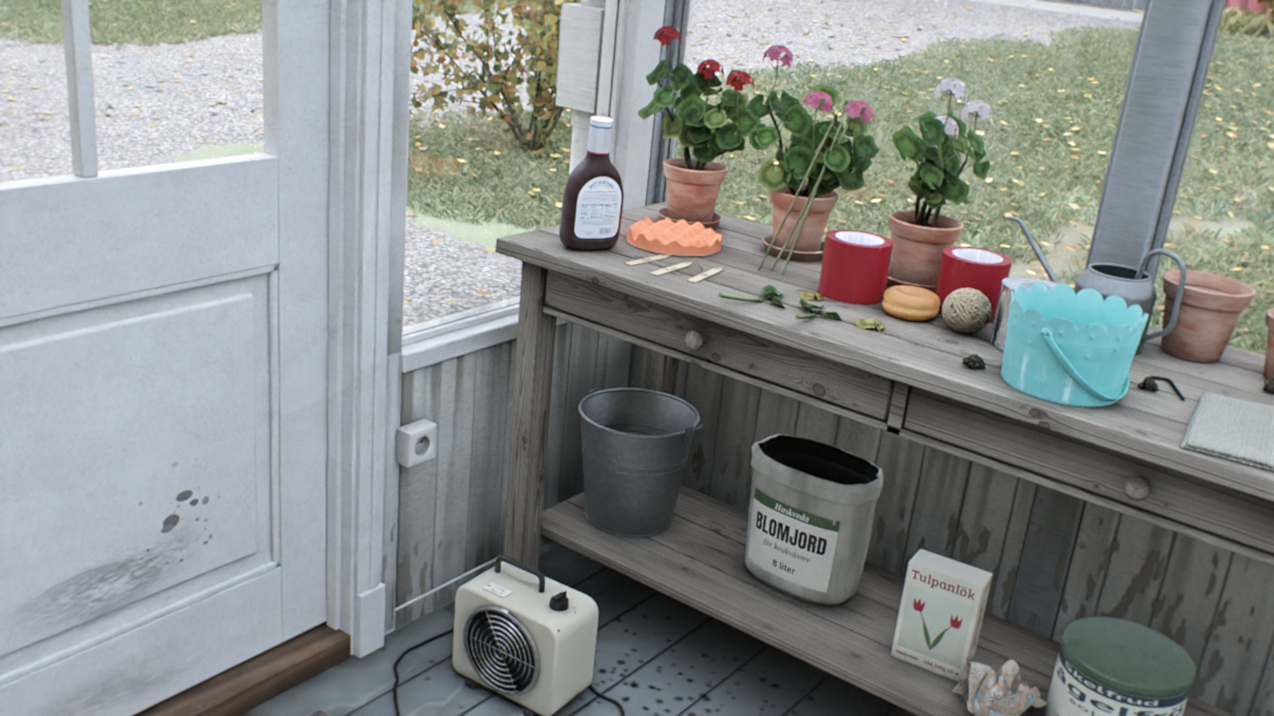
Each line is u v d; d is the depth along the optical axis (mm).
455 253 5037
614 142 2636
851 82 8292
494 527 2639
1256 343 4590
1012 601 2418
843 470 2338
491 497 2601
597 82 2660
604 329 2188
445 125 7199
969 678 2009
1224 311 1893
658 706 2315
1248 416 1712
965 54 9188
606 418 2572
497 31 6413
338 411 2201
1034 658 2190
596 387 2799
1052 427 1678
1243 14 10204
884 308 2022
